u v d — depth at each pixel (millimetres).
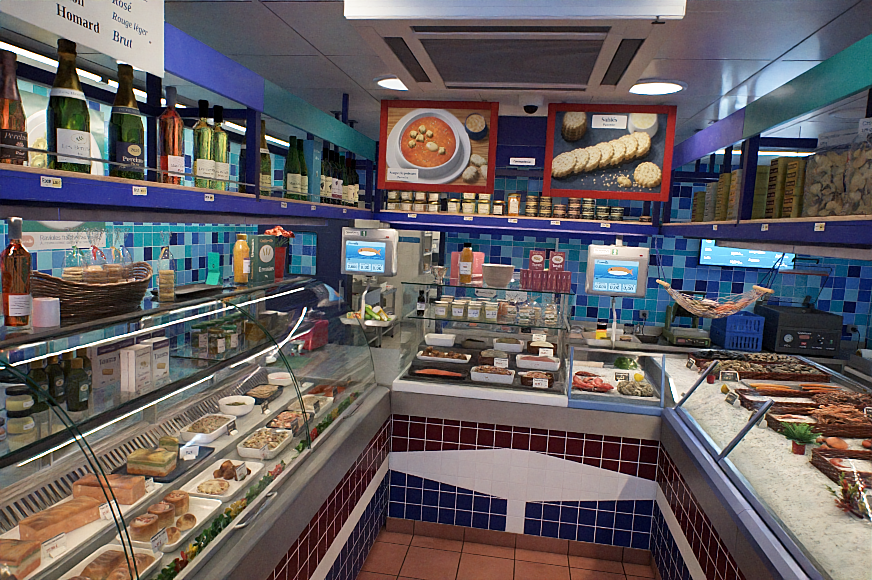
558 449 3307
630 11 1571
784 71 2357
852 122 3276
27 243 3399
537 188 5655
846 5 1679
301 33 2194
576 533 3343
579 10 1590
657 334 5615
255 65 2695
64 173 1290
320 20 2038
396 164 3261
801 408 2761
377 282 8915
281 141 5205
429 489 3451
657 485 3236
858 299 5325
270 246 3096
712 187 2809
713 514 2281
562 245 5676
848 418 2558
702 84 2623
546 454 3321
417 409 3389
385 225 3975
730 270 5466
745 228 2158
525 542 3387
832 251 2327
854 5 1675
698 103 3000
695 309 3574
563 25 1652
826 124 3354
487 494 3399
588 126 3085
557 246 5668
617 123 3061
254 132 2168
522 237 5726
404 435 3439
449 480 3426
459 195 5776
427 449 3426
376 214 3783
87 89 1879
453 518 3447
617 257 3759
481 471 3390
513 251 5754
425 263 11734
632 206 5538
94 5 1307
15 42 2504
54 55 2705
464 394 3357
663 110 3011
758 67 2323
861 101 2781
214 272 2812
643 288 3752
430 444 3420
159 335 2269
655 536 3203
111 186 1434
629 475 3262
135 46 1448
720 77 2494
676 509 2835
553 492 3338
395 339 9279
